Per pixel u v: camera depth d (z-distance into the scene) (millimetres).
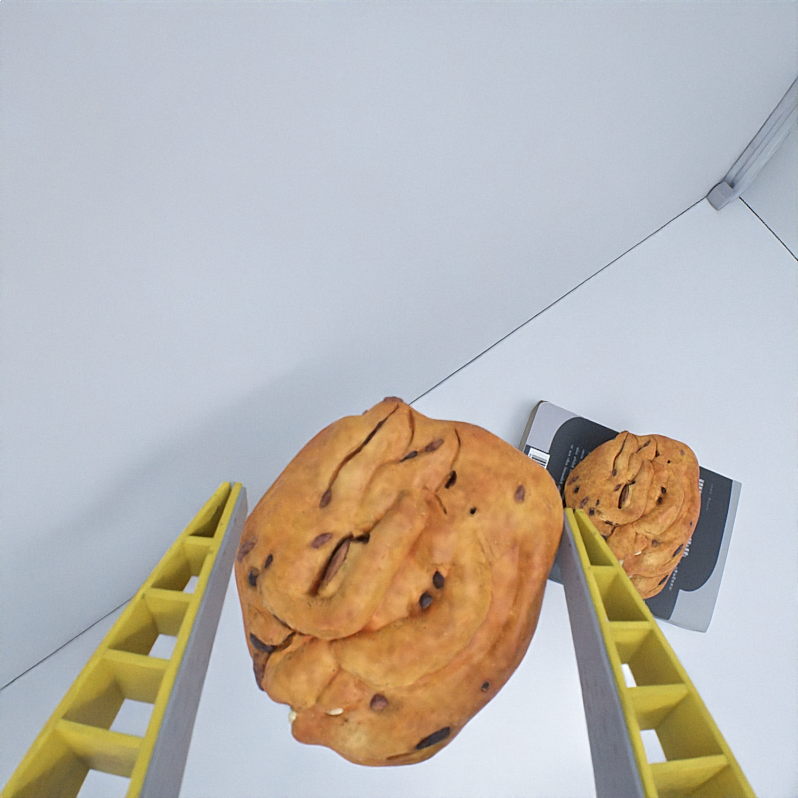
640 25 172
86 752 78
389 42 119
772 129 403
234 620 368
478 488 127
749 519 398
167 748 79
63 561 241
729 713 353
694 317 450
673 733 94
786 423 424
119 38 79
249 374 218
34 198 94
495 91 161
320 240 174
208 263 148
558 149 222
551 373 430
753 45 247
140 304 142
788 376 437
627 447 337
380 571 123
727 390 431
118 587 329
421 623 120
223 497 129
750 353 442
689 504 318
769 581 384
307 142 133
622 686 92
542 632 372
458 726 120
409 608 126
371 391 336
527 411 420
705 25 199
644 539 316
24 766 66
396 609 125
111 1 72
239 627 367
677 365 436
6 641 272
